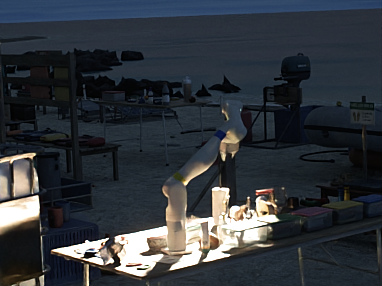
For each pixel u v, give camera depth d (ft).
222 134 16.004
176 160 43.501
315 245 26.776
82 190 28.495
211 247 16.151
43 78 38.637
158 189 36.380
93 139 37.908
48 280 23.367
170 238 15.830
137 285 23.468
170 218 15.783
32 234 17.522
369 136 34.759
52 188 27.278
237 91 99.248
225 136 17.248
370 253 25.677
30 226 17.476
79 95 94.914
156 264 15.246
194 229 16.734
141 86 93.974
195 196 34.687
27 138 40.681
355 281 23.096
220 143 16.051
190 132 53.698
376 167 39.027
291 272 24.103
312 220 17.186
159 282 15.068
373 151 38.960
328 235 16.998
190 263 15.226
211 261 15.392
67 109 66.895
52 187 28.301
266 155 43.960
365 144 27.434
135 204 33.636
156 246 16.144
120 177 39.455
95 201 34.476
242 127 16.118
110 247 15.311
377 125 34.716
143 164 42.698
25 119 53.378
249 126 51.597
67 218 24.437
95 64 151.376
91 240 24.358
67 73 37.407
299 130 46.636
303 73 47.479
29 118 53.525
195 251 15.986
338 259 25.185
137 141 50.693
